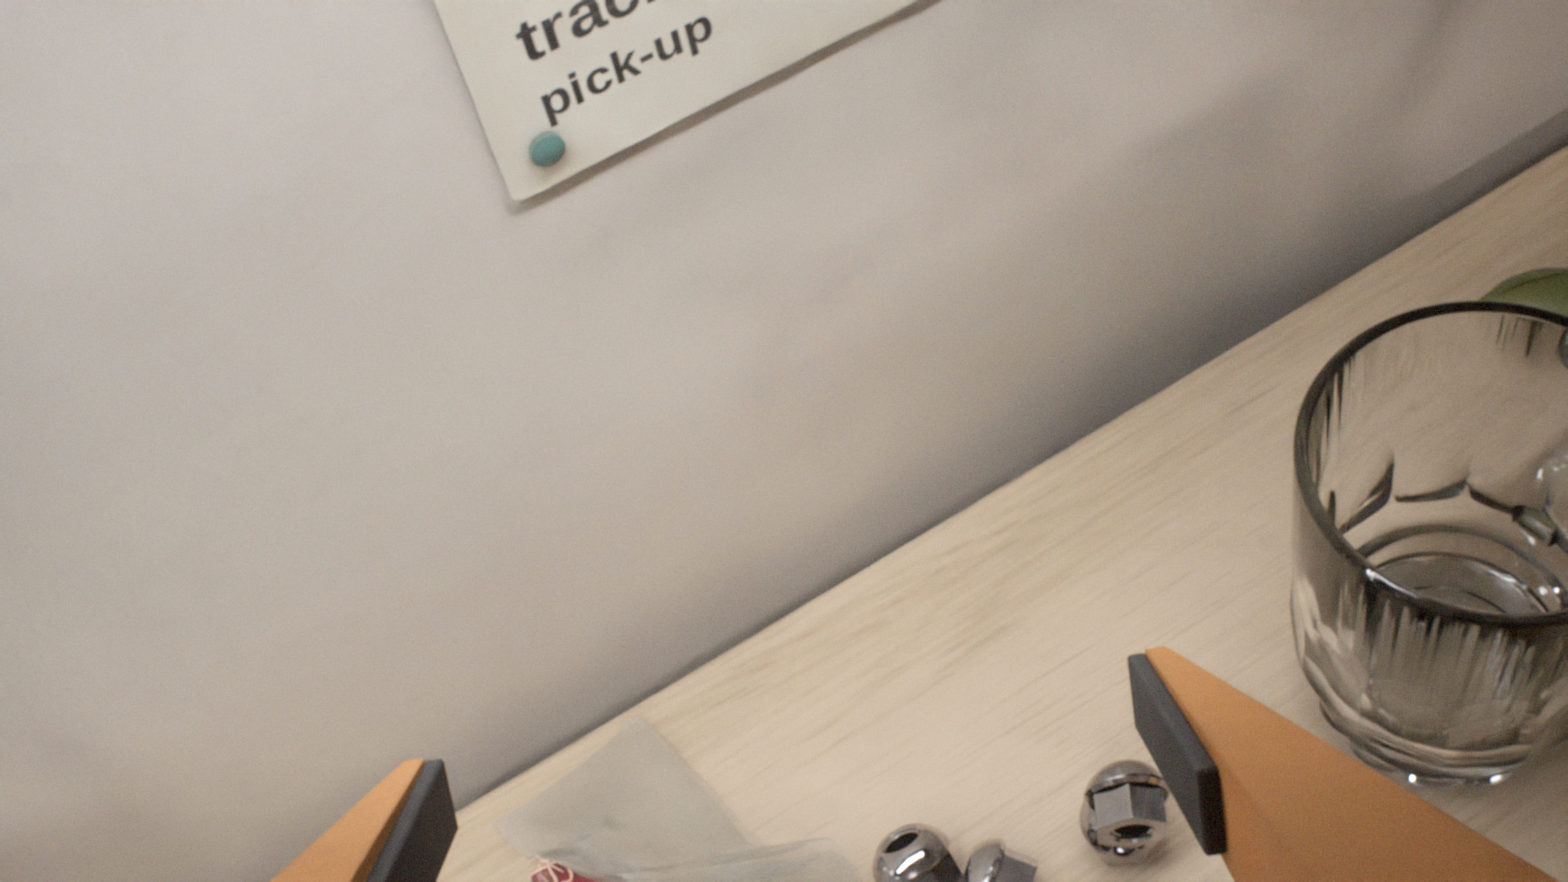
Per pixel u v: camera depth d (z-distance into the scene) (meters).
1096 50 0.497
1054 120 0.508
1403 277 0.610
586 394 0.484
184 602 0.457
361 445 0.452
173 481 0.427
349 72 0.375
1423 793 0.499
